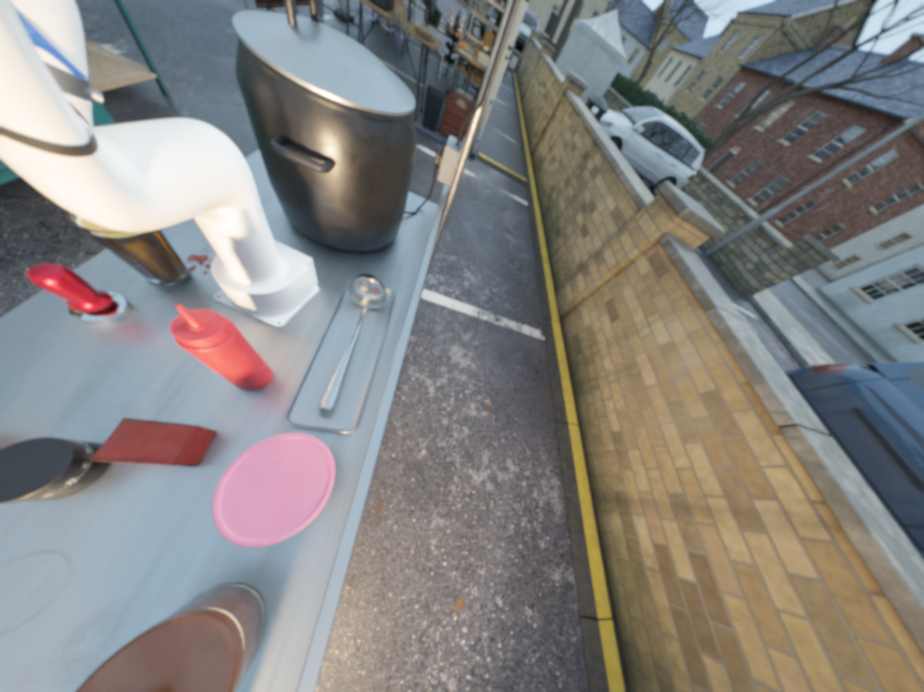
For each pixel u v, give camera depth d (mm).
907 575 628
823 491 753
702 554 983
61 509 265
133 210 213
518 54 8741
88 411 307
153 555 274
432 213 835
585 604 1169
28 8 202
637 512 1247
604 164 2332
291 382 413
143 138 217
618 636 1161
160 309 390
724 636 874
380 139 412
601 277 1881
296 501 282
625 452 1389
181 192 239
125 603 253
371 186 463
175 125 237
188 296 415
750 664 806
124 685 187
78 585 247
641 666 1067
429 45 2649
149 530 281
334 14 4085
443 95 3155
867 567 661
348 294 540
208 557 288
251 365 333
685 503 1077
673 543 1078
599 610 1157
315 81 339
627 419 1431
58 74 227
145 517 285
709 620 917
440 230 909
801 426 858
